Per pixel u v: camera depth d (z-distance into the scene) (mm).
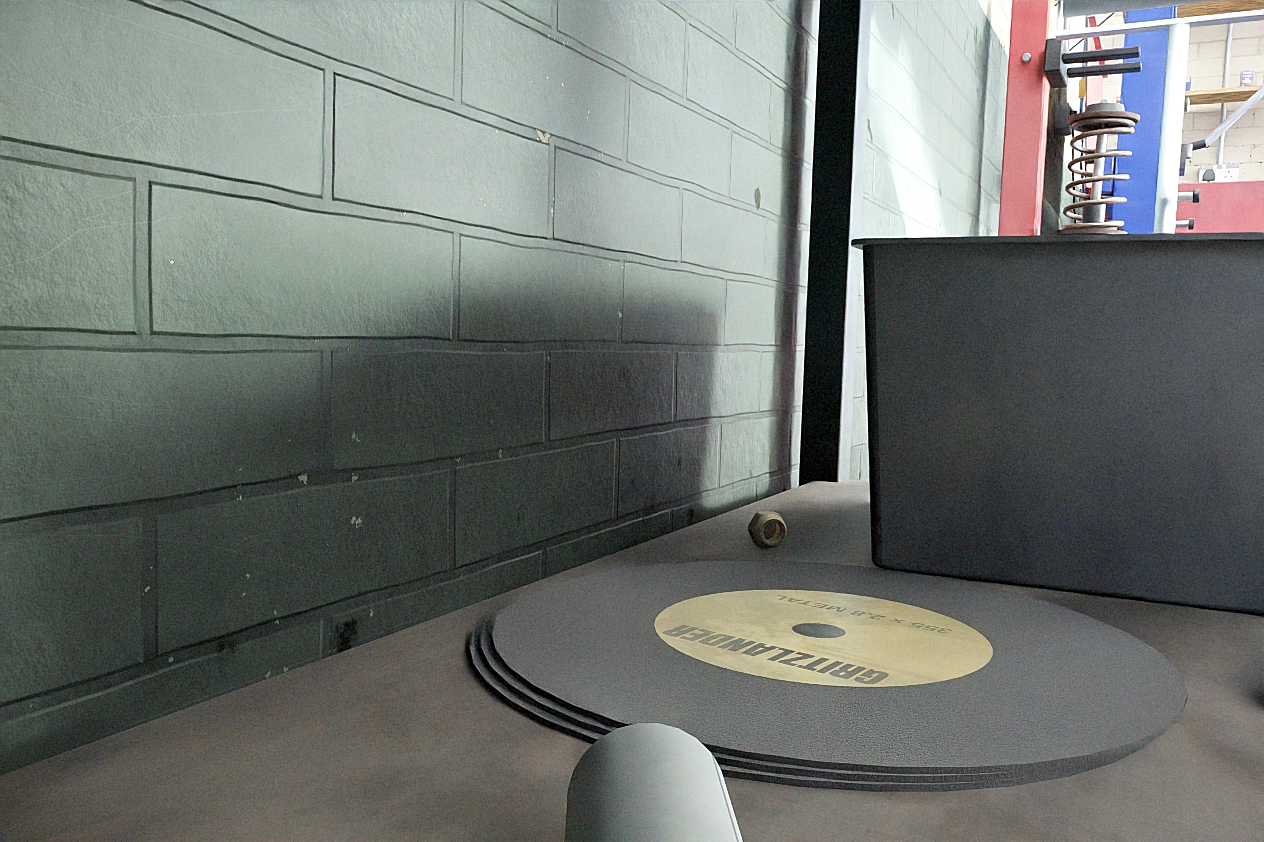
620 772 285
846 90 1183
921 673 490
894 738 409
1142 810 370
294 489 544
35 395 416
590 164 794
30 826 335
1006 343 695
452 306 653
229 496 506
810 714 433
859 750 396
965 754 395
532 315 736
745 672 484
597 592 629
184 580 486
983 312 699
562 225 764
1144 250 652
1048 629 575
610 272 833
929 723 427
